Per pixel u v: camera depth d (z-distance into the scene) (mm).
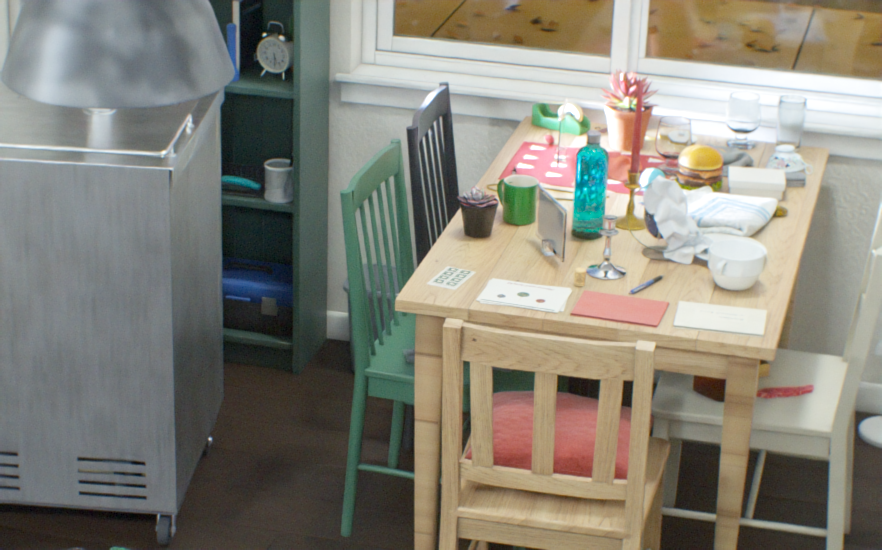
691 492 5251
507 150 5321
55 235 4612
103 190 4556
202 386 5102
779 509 5181
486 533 4236
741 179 5027
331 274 5976
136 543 4958
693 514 4750
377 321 4904
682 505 5188
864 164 5429
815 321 5637
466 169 5735
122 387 4751
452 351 4033
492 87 5632
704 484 5291
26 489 4888
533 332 4455
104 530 5010
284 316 5805
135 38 1883
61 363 4742
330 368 5863
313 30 5517
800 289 5613
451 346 4028
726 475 4449
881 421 5594
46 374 4758
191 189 4794
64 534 4988
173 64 1901
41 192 4573
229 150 5878
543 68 5667
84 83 1884
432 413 4580
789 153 5208
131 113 4869
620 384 3983
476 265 4619
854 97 5502
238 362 5877
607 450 4066
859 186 5456
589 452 4211
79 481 4997
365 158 5803
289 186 5720
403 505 5156
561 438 4237
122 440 4807
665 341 4310
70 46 1885
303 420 5566
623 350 3950
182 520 5063
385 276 5860
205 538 4987
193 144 4730
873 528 5105
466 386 4739
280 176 5610
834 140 5414
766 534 5066
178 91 1905
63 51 1887
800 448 4619
